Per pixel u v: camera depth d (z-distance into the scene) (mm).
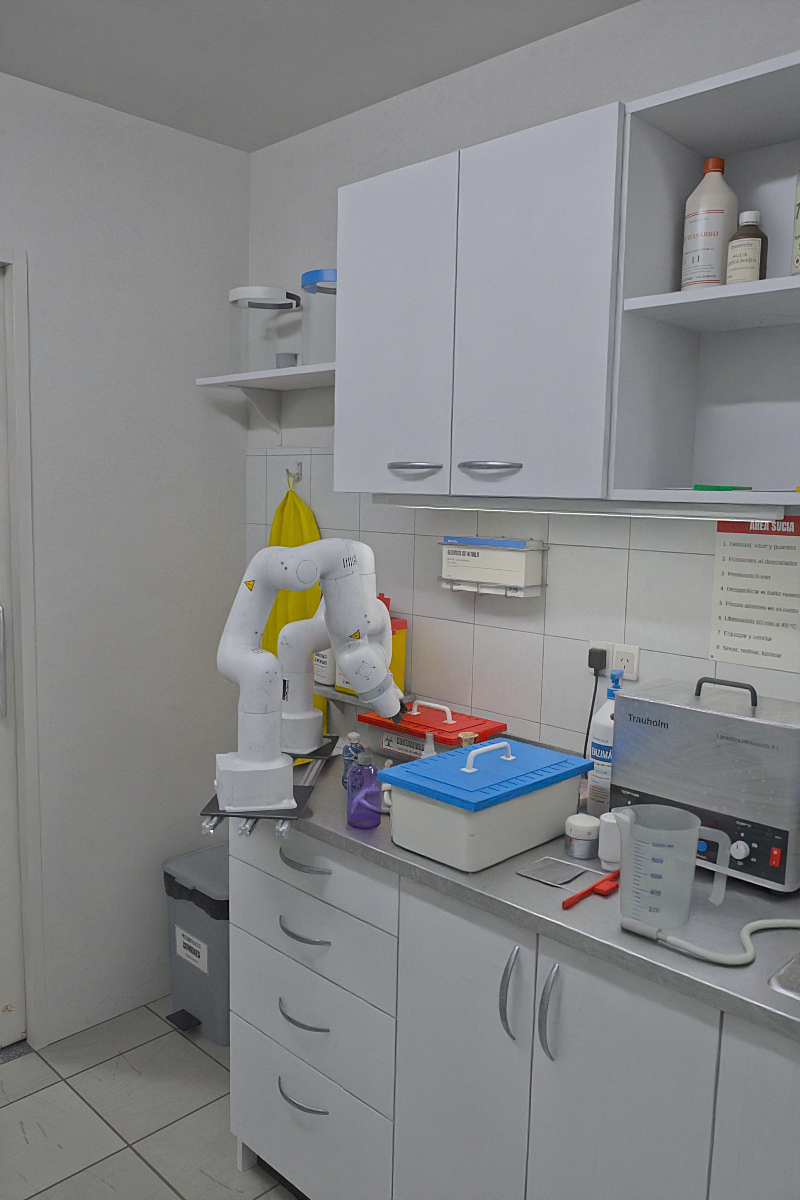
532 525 2039
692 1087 1214
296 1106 1784
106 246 2377
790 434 1613
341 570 1747
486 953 1453
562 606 1998
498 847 1516
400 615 2346
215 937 2450
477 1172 1500
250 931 1906
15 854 2426
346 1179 1742
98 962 2570
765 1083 1142
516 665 2097
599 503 1598
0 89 2150
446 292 1754
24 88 2189
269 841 1837
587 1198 1347
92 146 2323
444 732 2004
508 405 1670
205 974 2503
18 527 2286
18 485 2273
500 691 2135
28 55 2060
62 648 2404
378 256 1873
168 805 2684
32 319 2261
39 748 2386
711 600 1758
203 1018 2533
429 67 2086
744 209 1641
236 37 1963
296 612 2547
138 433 2497
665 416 1653
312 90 2222
